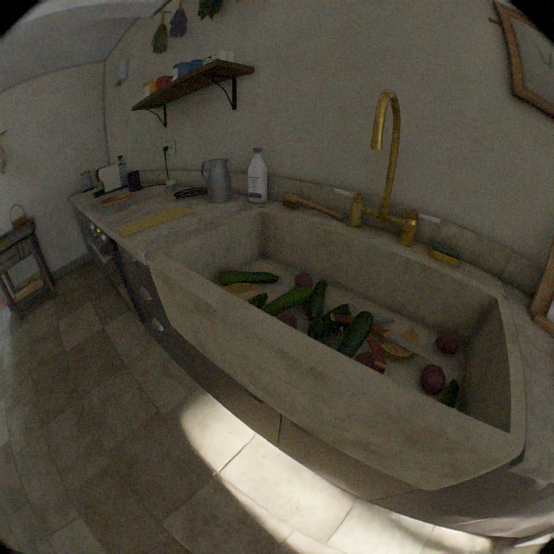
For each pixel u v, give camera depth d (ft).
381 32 1.092
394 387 0.856
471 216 1.654
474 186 1.494
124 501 1.958
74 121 4.639
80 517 1.367
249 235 2.652
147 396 3.646
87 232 5.409
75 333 4.661
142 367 4.152
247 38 1.861
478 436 0.581
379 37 1.150
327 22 1.282
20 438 1.948
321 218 2.493
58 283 6.520
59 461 2.053
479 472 0.561
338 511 2.163
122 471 2.379
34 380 3.225
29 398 2.806
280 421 1.994
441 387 1.296
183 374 4.126
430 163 1.693
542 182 0.903
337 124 2.068
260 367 1.295
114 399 3.449
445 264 1.765
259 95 2.368
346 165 2.281
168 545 1.539
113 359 4.211
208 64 1.812
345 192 2.215
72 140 5.010
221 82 2.531
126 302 4.155
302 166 2.623
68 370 3.732
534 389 0.646
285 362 1.086
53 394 3.136
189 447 2.974
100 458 2.439
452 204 1.743
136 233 2.200
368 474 1.509
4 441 1.611
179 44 2.382
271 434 2.418
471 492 0.785
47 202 5.282
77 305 5.571
